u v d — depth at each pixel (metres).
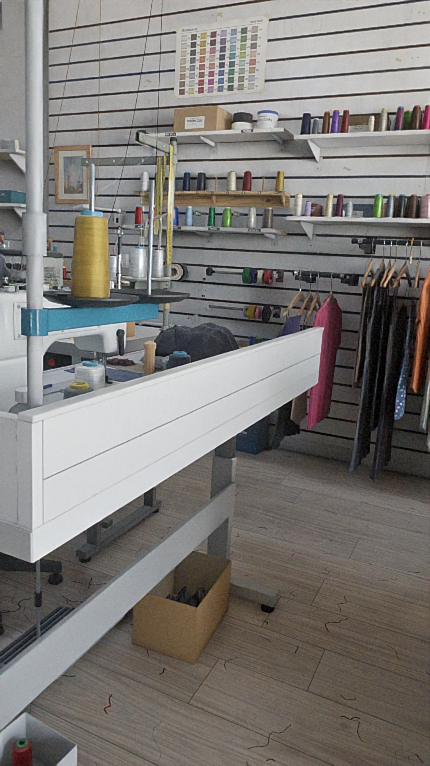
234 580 1.807
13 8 3.697
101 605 1.128
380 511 2.541
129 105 3.422
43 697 1.367
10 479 0.619
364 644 1.630
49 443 0.622
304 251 3.099
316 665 1.532
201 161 3.277
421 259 2.862
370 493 2.740
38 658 0.968
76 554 1.972
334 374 3.132
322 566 2.043
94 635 1.120
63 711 1.328
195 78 3.212
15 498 0.621
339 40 2.856
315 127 2.759
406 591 1.914
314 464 3.099
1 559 1.769
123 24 3.356
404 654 1.597
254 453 3.203
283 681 1.466
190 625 1.490
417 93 2.741
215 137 3.088
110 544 2.110
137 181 3.479
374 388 2.637
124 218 3.555
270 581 1.926
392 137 2.649
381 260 2.932
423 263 2.848
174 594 1.815
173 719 1.324
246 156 3.157
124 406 0.749
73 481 0.671
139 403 0.782
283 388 1.385
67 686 1.406
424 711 1.393
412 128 2.575
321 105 2.942
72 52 3.536
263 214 3.101
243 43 3.064
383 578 1.987
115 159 2.235
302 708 1.380
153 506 2.354
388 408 2.692
